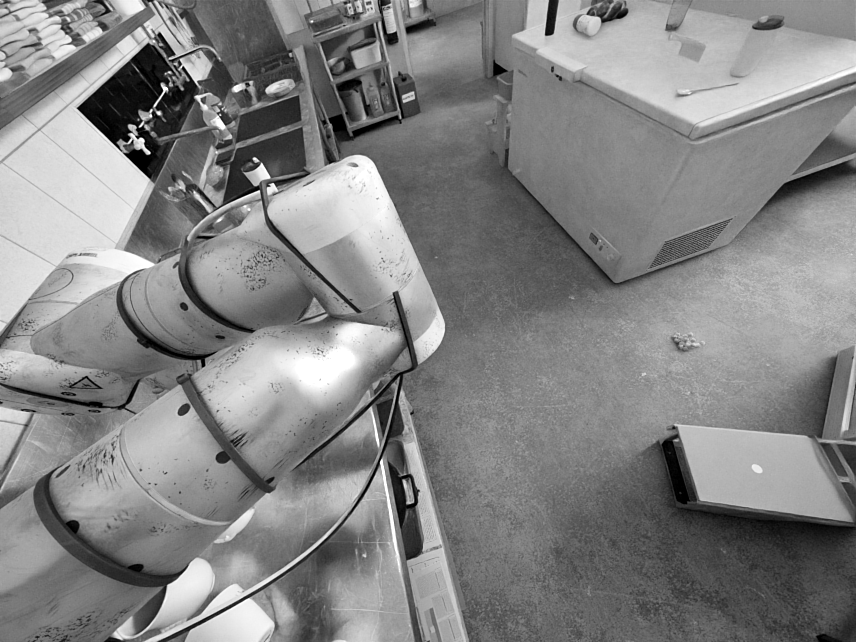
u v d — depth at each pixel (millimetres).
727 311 1543
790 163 1299
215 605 452
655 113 1143
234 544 563
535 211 2231
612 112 1345
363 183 194
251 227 213
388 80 3415
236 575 535
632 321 1610
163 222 1150
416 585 972
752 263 1663
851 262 1562
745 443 1018
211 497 176
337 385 214
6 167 755
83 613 156
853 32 1156
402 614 464
